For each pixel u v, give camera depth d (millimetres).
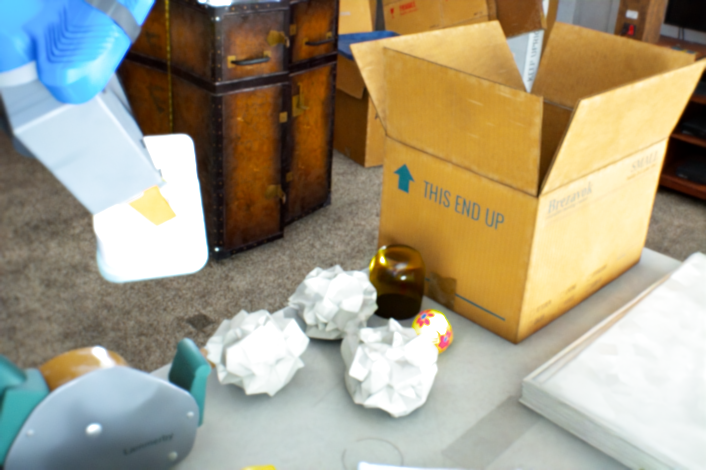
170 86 2584
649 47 1275
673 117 1201
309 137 2875
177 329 2309
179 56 2508
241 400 923
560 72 1361
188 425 805
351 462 849
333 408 925
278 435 876
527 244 1018
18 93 403
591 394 937
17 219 2820
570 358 1000
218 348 921
